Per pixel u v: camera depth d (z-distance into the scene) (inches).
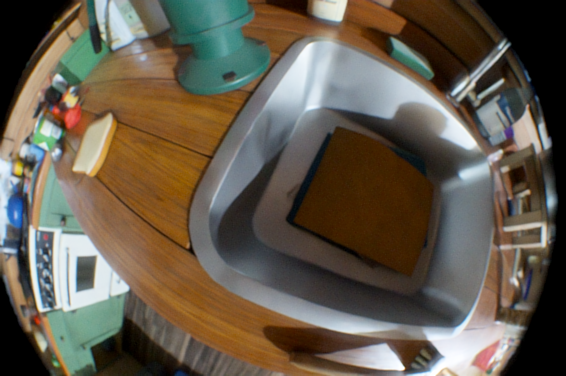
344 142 11.63
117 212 5.62
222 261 5.23
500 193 5.49
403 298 9.61
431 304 7.81
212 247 5.31
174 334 35.16
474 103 5.08
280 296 5.02
